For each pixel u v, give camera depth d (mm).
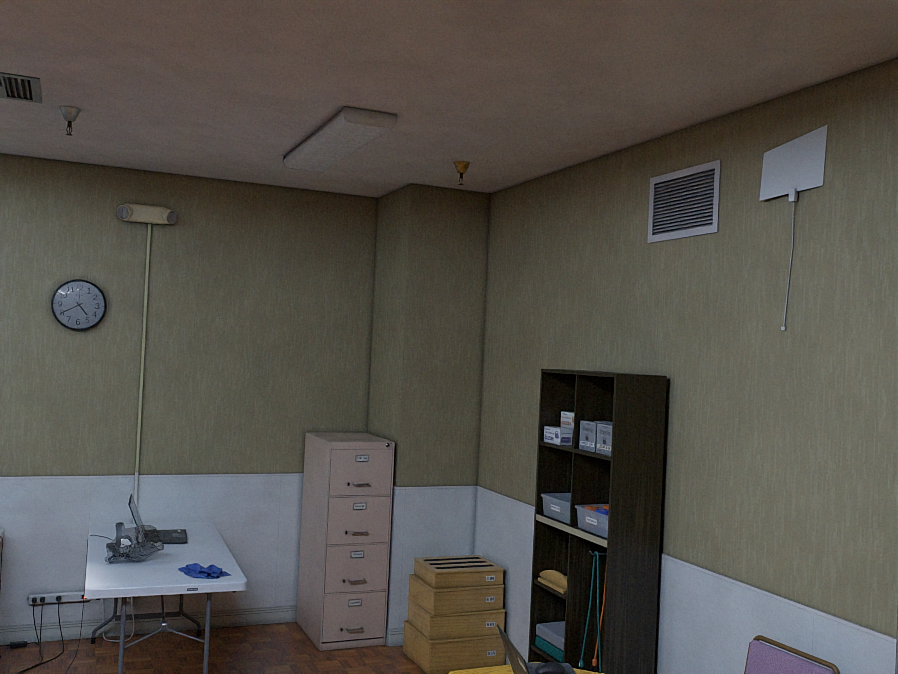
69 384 5618
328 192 6287
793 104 3528
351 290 6356
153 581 4360
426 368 5867
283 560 6158
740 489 3695
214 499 5970
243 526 6048
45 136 4941
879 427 3082
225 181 6001
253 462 6081
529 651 4622
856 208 3219
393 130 4445
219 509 5984
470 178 5570
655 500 4105
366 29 3058
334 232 6305
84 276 5651
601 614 4241
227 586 4402
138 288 5781
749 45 3042
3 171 5466
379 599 5764
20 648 5404
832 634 3214
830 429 3278
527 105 3893
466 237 5980
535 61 3309
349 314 6351
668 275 4210
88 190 5659
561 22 2913
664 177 4266
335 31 3092
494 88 3667
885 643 3008
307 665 5341
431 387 5882
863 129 3208
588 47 3134
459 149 4792
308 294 6231
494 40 3108
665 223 4379
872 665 3051
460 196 5962
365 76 3586
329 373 6293
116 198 5726
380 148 4856
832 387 3279
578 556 4341
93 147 5170
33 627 5527
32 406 5534
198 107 4179
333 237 6302
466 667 5367
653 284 4314
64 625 5596
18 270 5501
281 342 6156
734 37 2975
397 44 3194
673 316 4160
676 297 4146
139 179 5782
